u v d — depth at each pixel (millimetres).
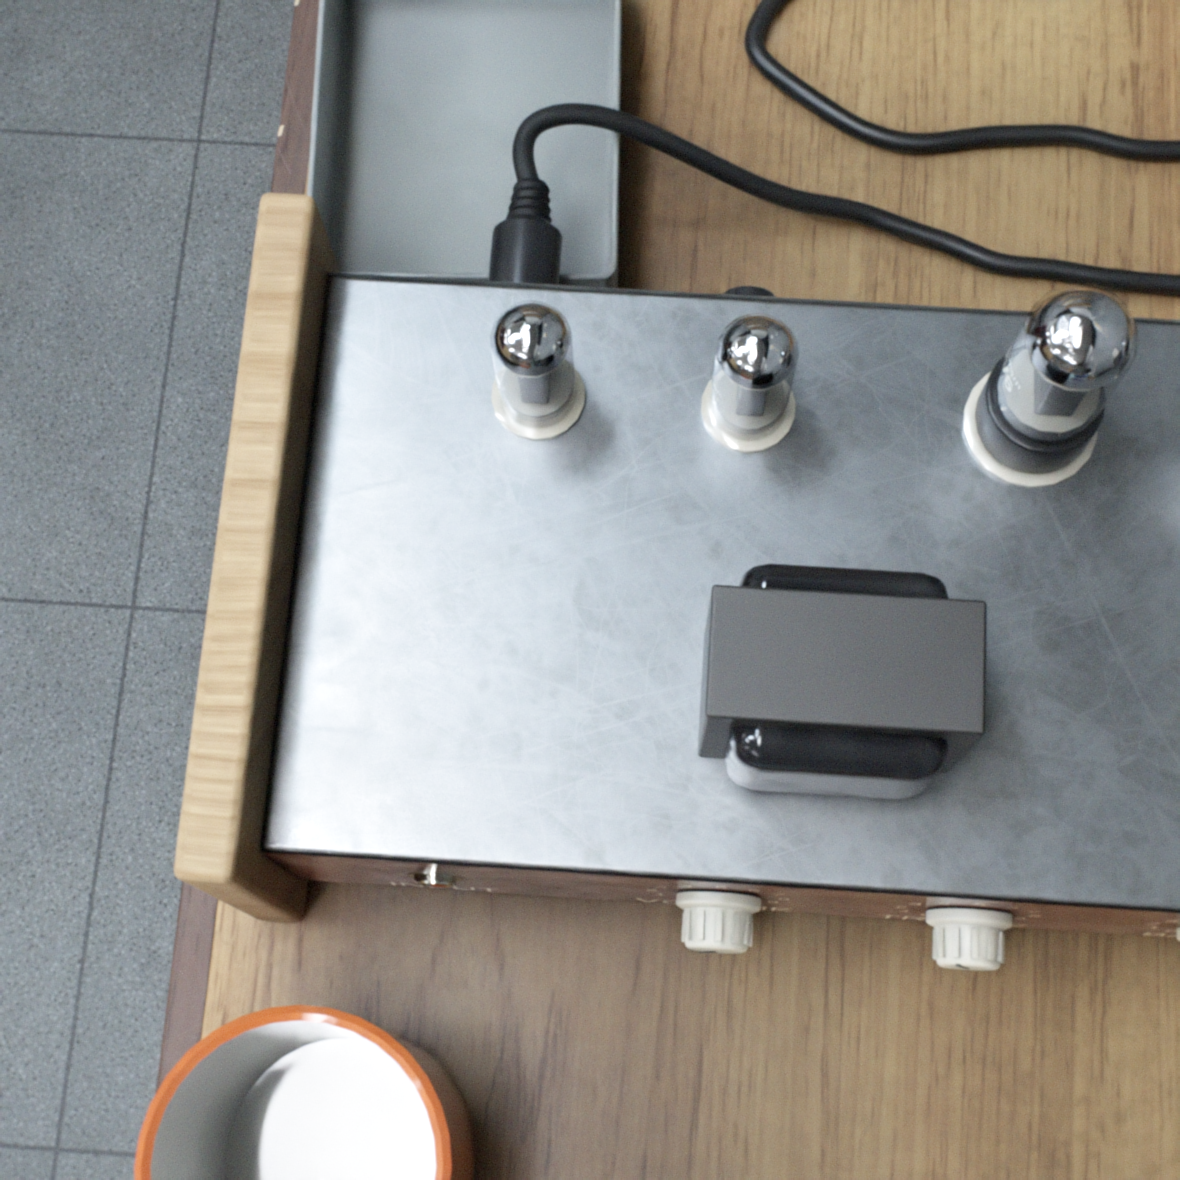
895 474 531
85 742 1413
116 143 1550
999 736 510
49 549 1455
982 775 508
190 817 480
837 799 507
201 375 1492
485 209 642
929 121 653
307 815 508
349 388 541
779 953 576
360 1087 564
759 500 530
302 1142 560
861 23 664
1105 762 508
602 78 655
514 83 655
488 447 536
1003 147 650
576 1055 569
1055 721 511
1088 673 515
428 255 638
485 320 546
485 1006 573
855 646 461
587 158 646
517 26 661
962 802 506
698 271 639
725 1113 563
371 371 542
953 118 653
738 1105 564
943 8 665
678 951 577
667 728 513
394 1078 564
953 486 530
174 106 1558
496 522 529
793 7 666
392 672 518
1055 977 573
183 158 1545
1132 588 521
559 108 598
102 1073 1347
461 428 537
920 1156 559
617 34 619
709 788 508
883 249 640
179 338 1501
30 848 1392
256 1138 560
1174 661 515
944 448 533
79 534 1458
